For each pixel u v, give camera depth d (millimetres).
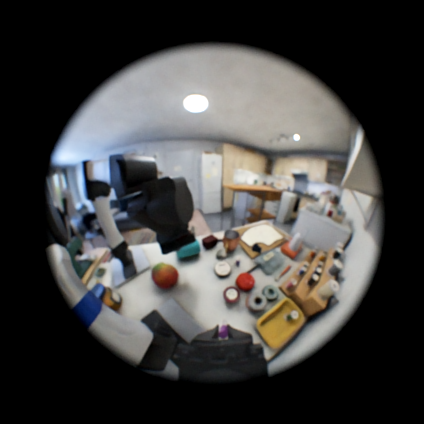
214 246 494
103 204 168
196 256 422
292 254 348
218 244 510
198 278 311
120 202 1744
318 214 361
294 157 2027
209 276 322
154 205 102
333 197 1152
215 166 2226
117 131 819
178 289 258
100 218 164
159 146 1952
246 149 2712
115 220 1474
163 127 1321
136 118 752
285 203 1999
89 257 196
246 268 351
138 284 235
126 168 79
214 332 56
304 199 1922
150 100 509
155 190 103
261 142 2133
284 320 120
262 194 1325
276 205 2315
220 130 1727
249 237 541
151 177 133
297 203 2155
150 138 1656
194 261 393
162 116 949
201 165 2256
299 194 2033
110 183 92
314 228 375
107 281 184
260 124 1225
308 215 414
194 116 1127
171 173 2419
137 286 226
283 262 346
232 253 442
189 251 385
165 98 564
